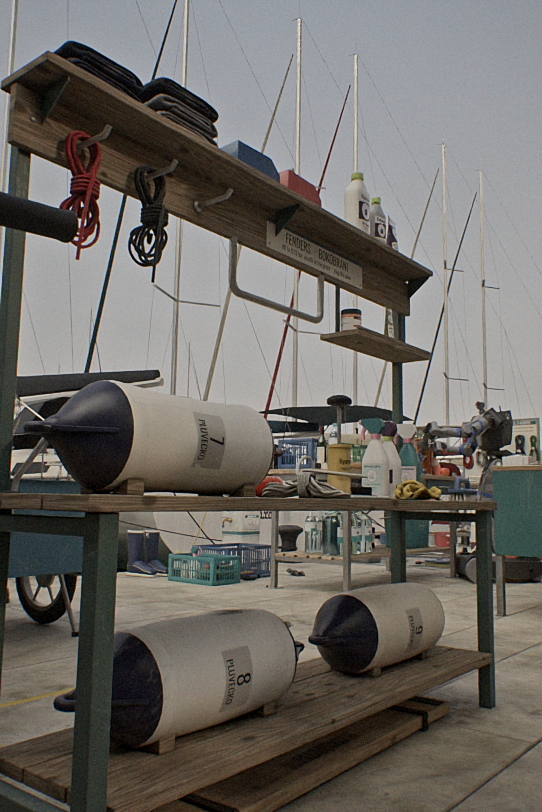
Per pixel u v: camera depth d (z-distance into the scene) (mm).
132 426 1253
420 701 2117
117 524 1120
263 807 1413
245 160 1803
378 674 1894
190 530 8995
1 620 1286
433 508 1961
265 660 1478
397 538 2462
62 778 1177
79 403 1261
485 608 2241
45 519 1186
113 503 1104
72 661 2735
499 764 1737
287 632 1575
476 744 1877
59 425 1210
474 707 2214
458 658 2128
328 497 1731
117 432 1241
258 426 1539
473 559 5576
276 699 1561
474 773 1677
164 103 1581
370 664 1848
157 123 1536
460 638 3333
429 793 1557
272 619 1581
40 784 1184
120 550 9326
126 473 1269
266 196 1898
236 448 1463
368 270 2378
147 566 5680
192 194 1734
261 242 1934
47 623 3487
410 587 2118
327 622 1850
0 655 1280
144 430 1269
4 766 1253
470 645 3175
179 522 8856
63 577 3431
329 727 1509
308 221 2064
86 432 1235
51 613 3451
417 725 1959
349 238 2192
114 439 1241
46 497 1137
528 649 3109
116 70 1468
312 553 5095
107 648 1088
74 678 2482
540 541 3913
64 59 1347
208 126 1686
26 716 2049
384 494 2220
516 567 5618
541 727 2028
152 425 1286
